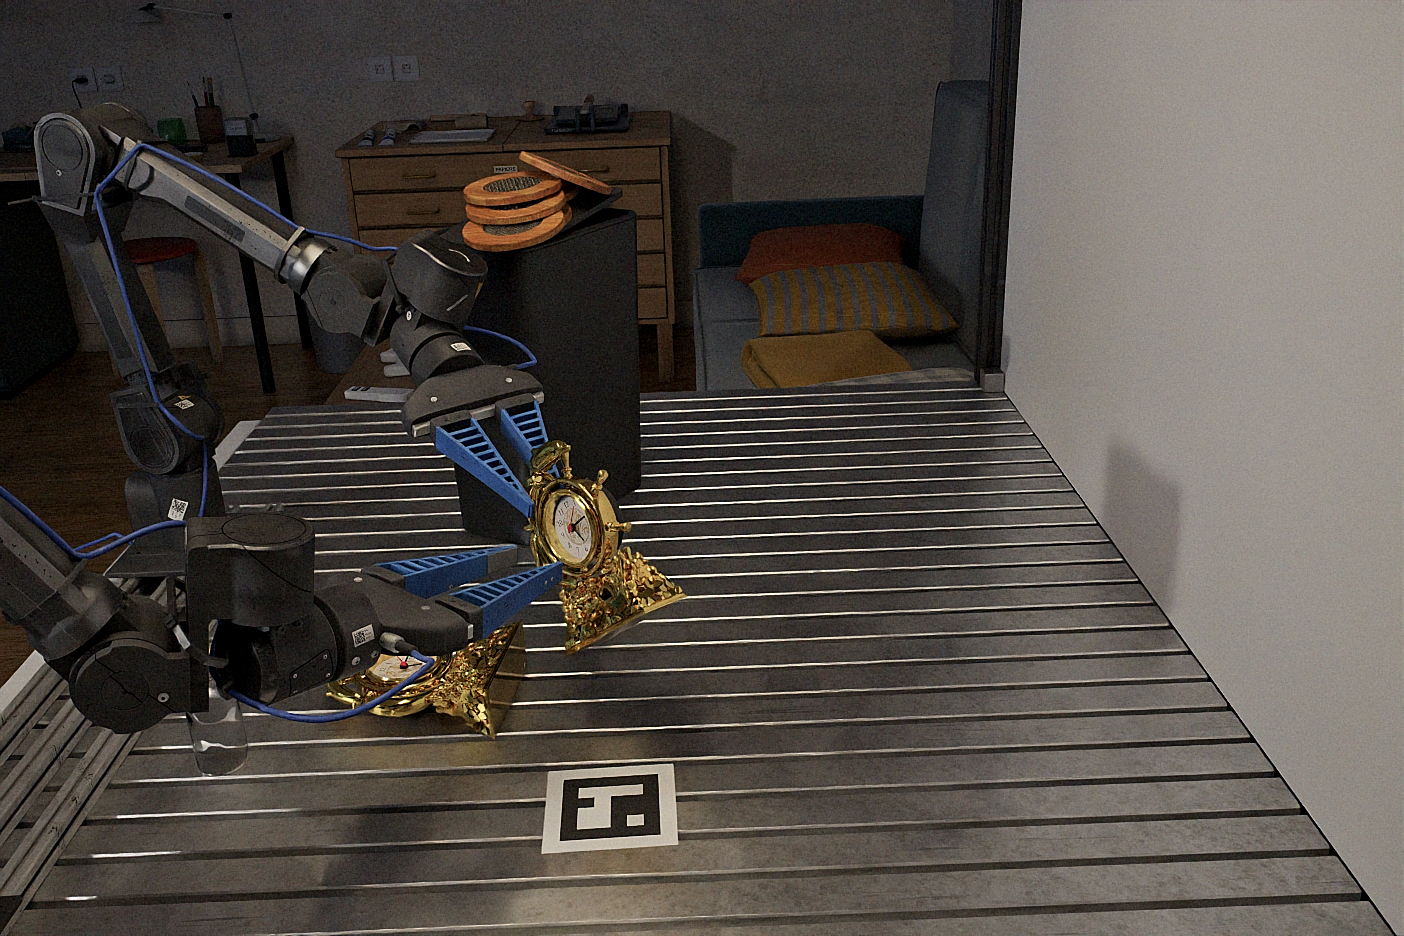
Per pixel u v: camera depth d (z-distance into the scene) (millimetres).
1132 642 1134
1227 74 998
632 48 4338
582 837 912
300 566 769
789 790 957
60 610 721
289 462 1600
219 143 4300
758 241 3553
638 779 973
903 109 4444
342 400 2803
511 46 4323
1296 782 927
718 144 4471
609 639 1169
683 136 4456
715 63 4365
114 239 1217
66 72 4311
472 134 3986
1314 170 866
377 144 3881
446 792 966
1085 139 1357
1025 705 1048
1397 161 765
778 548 1330
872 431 1631
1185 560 1123
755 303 3355
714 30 4324
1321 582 878
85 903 872
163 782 993
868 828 917
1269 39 925
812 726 1039
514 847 905
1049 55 1477
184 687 754
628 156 3844
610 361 1380
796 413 1700
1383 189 781
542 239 1219
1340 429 845
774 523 1386
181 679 752
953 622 1177
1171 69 1111
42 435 3878
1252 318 970
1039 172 1537
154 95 4348
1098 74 1306
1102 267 1317
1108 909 839
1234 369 1006
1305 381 890
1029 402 1624
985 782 958
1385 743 804
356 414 1752
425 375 1122
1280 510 936
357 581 895
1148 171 1176
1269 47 925
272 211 1152
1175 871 860
